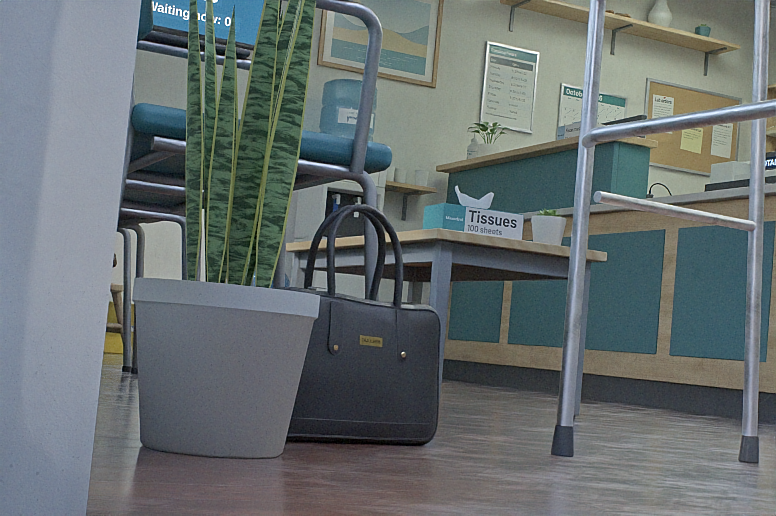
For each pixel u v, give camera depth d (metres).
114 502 0.918
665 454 1.998
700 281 4.284
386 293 6.006
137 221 3.028
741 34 7.060
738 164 4.656
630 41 6.706
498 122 6.304
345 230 5.654
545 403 3.830
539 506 1.136
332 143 1.819
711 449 2.245
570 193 5.078
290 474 1.212
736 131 7.007
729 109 1.521
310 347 1.590
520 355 5.340
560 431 1.770
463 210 2.896
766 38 2.021
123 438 1.426
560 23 6.505
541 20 6.452
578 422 2.803
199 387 1.301
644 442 2.271
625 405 4.361
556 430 1.775
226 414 1.306
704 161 6.897
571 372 1.777
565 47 6.515
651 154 6.733
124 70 0.798
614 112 6.631
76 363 0.779
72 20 0.784
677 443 2.335
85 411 0.781
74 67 0.783
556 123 6.476
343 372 1.611
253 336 1.307
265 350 1.317
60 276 0.776
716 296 4.198
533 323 5.261
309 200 5.622
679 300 4.378
